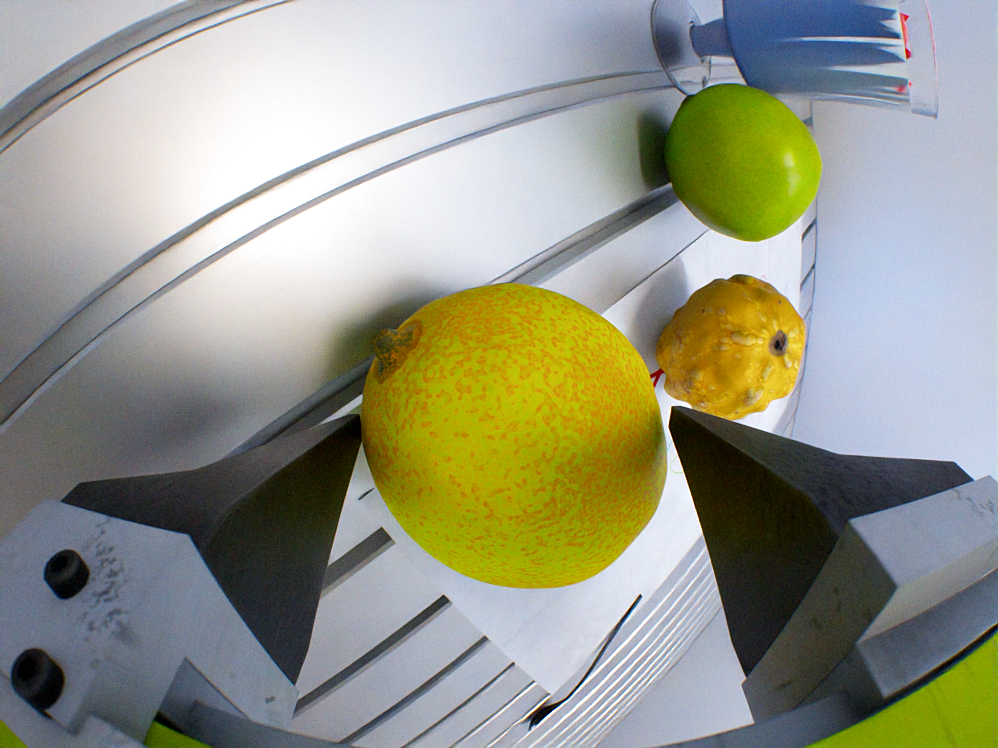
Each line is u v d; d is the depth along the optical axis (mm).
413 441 76
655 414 94
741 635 56
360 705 159
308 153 88
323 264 101
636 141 155
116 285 77
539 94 134
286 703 50
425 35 93
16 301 53
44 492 65
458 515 77
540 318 83
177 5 53
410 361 82
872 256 322
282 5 68
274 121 80
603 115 140
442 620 173
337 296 106
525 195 131
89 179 57
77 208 58
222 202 80
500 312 83
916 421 351
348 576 135
